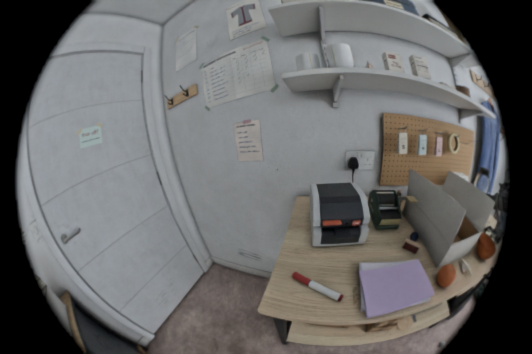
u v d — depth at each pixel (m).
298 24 0.344
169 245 0.899
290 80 0.383
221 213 0.997
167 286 0.792
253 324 0.711
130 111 0.597
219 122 0.734
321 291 0.242
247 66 0.564
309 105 0.555
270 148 0.694
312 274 0.302
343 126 0.536
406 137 0.388
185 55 0.624
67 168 0.253
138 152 0.698
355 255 0.318
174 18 0.502
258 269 1.130
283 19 0.316
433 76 0.224
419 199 0.291
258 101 0.623
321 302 0.224
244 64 0.563
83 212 0.342
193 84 0.693
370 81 0.327
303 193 0.721
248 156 0.749
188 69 0.662
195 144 0.849
